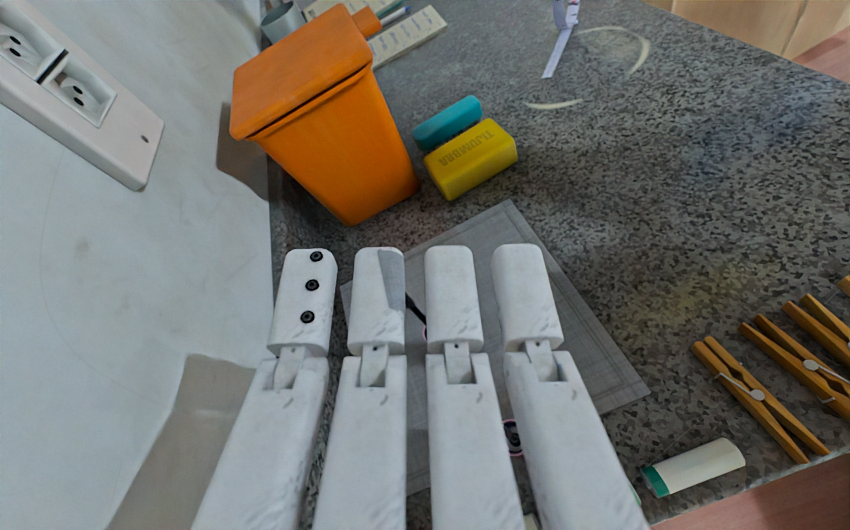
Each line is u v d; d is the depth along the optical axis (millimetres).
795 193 252
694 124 312
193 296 218
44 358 134
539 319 86
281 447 65
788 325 215
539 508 65
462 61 508
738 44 339
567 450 64
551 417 69
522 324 86
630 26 411
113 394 150
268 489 60
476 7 576
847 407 181
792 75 301
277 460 64
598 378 236
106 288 169
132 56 277
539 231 315
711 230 261
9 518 107
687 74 343
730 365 208
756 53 326
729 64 331
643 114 339
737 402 206
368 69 278
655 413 218
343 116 301
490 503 58
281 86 284
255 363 241
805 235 237
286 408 72
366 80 286
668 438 209
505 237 321
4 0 178
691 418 210
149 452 152
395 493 60
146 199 220
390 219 396
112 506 132
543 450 65
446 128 396
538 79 424
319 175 339
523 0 532
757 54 325
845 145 256
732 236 253
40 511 114
